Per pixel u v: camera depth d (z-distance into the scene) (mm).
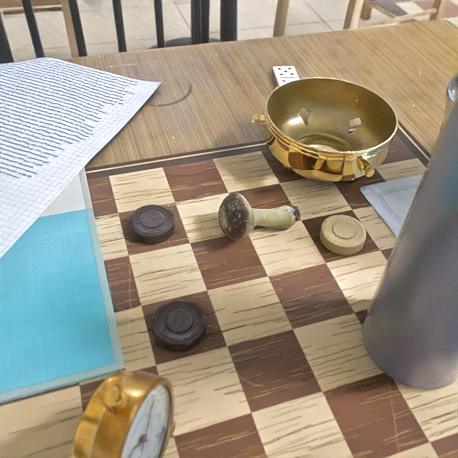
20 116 462
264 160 443
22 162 419
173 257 362
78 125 458
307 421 285
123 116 475
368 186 426
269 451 273
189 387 295
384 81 548
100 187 408
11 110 468
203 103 500
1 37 761
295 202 408
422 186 238
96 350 305
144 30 2198
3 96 482
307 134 464
